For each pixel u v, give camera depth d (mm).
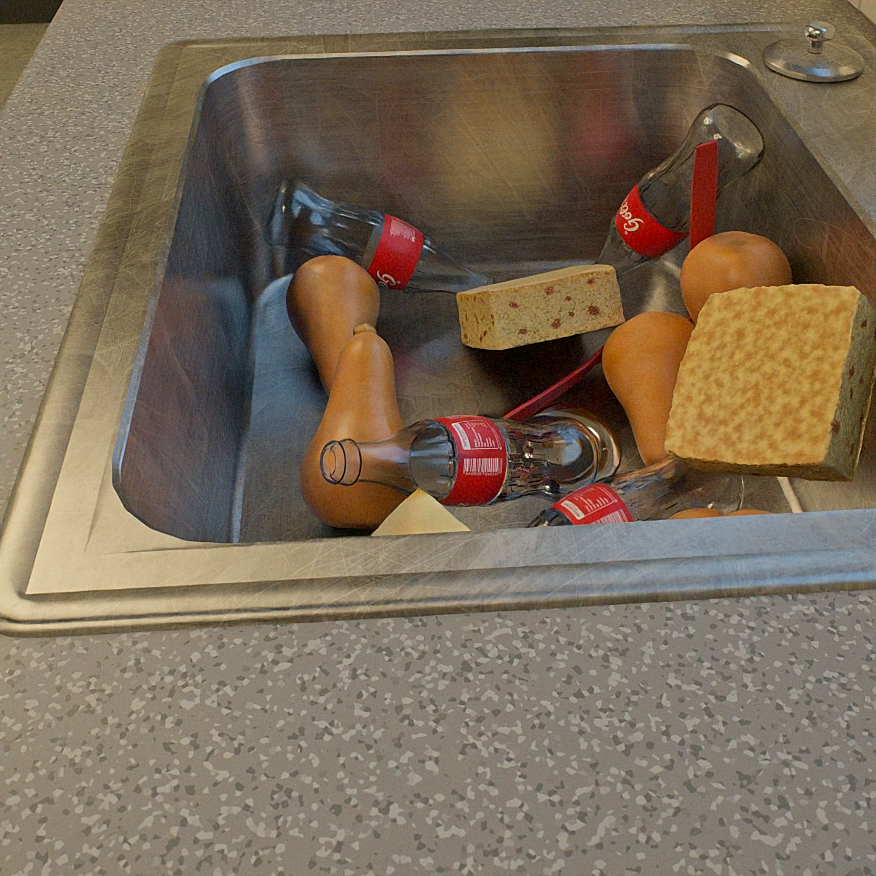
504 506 642
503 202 812
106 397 449
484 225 822
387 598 363
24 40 3195
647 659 348
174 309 543
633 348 672
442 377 738
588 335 775
